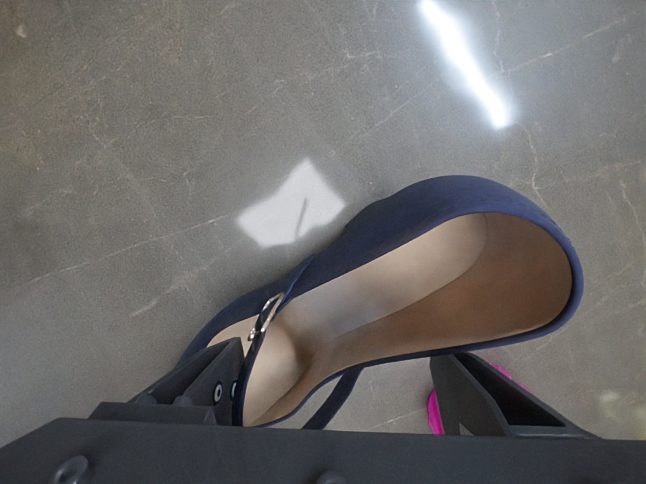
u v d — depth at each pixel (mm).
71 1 170
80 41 173
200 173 183
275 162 185
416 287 140
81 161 179
